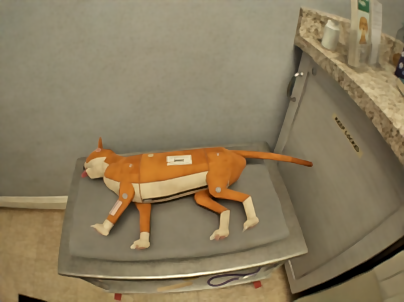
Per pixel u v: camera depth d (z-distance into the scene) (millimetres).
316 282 592
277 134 924
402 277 244
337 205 532
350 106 446
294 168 792
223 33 583
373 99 345
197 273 513
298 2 512
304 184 722
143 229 520
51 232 1023
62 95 638
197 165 566
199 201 579
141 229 522
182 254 515
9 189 960
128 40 556
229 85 721
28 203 1059
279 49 635
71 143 800
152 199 549
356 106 424
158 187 537
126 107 727
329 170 572
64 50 527
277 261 533
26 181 928
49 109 664
